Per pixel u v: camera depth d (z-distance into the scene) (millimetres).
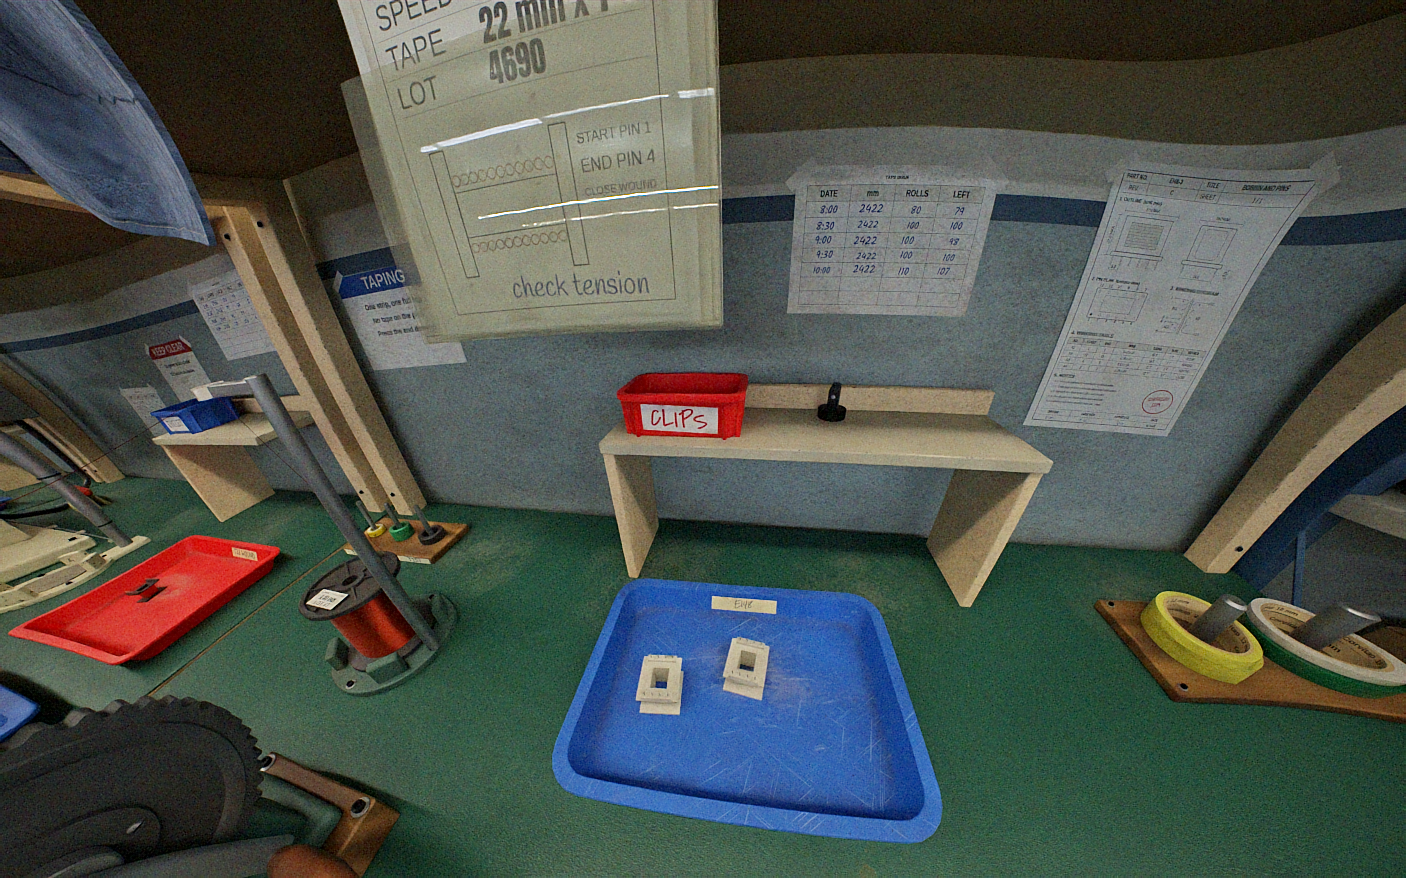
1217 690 277
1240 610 276
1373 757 231
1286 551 380
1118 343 352
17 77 148
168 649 382
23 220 350
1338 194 245
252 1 150
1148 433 394
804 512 556
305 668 368
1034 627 378
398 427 610
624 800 247
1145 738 266
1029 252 331
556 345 479
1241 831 203
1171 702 287
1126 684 309
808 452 335
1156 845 205
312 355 520
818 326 411
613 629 381
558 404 529
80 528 660
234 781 159
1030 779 256
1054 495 465
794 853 235
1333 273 270
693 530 570
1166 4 173
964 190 315
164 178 174
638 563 484
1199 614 334
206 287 514
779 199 351
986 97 272
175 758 138
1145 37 197
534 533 581
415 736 310
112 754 120
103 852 113
